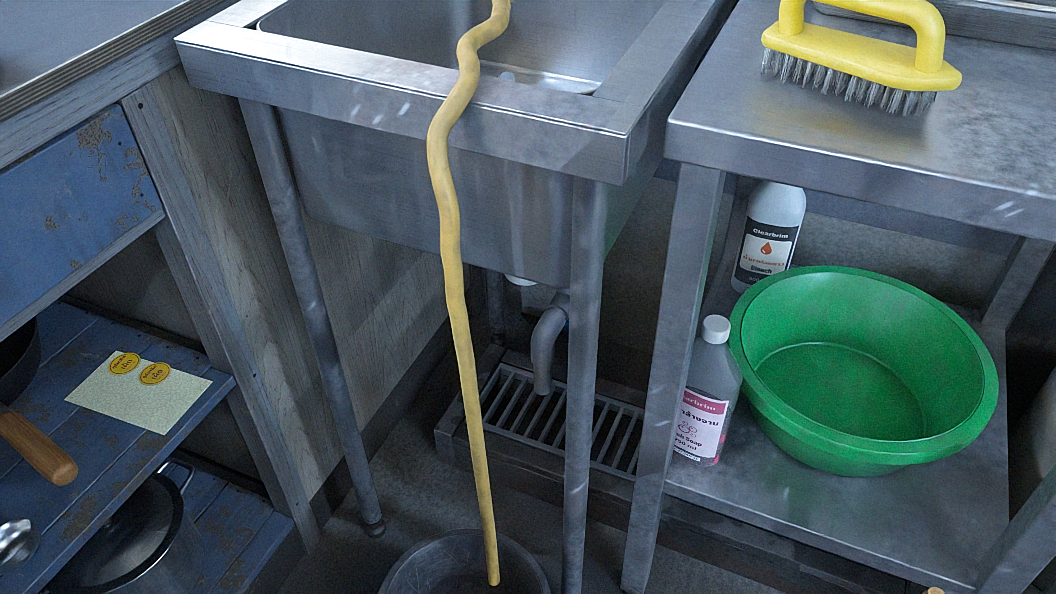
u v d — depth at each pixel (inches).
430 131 24.03
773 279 43.61
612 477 51.50
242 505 49.43
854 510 37.91
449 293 26.73
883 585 45.65
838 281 44.09
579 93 25.01
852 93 25.36
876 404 42.62
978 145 23.19
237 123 35.03
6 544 32.19
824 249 51.74
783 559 47.18
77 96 27.13
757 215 45.37
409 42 40.05
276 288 40.99
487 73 44.66
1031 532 31.03
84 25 27.83
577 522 40.41
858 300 44.31
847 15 29.99
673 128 24.79
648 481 39.72
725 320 34.72
